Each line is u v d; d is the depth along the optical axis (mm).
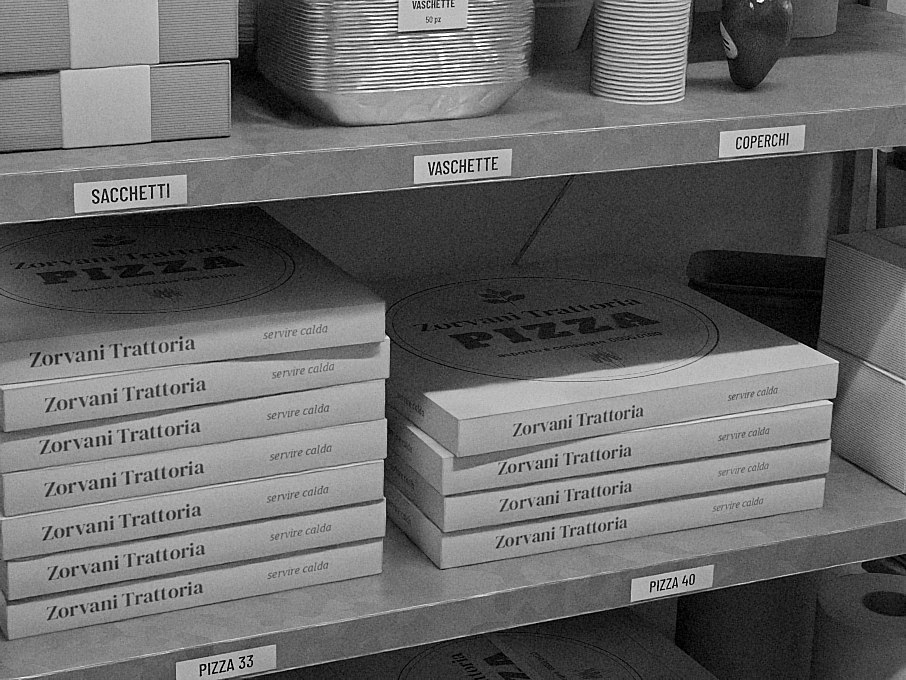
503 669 2141
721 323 1999
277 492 1690
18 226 1865
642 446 1819
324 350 1675
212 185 1515
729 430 1854
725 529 1877
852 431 2035
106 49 1510
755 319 2167
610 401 1791
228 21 1550
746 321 2007
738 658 2269
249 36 1780
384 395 1713
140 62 1525
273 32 1632
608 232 2271
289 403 1674
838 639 2091
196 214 1923
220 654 1638
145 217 1908
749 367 1874
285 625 1666
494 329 1963
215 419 1649
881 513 1923
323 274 1745
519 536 1799
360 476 1722
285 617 1680
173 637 1640
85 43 1501
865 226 2376
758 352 1917
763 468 1886
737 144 1704
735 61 1786
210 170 1511
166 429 1632
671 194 2292
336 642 1683
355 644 1692
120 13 1507
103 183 1477
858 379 2015
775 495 1904
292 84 1610
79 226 1871
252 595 1714
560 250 2251
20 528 1598
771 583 2233
